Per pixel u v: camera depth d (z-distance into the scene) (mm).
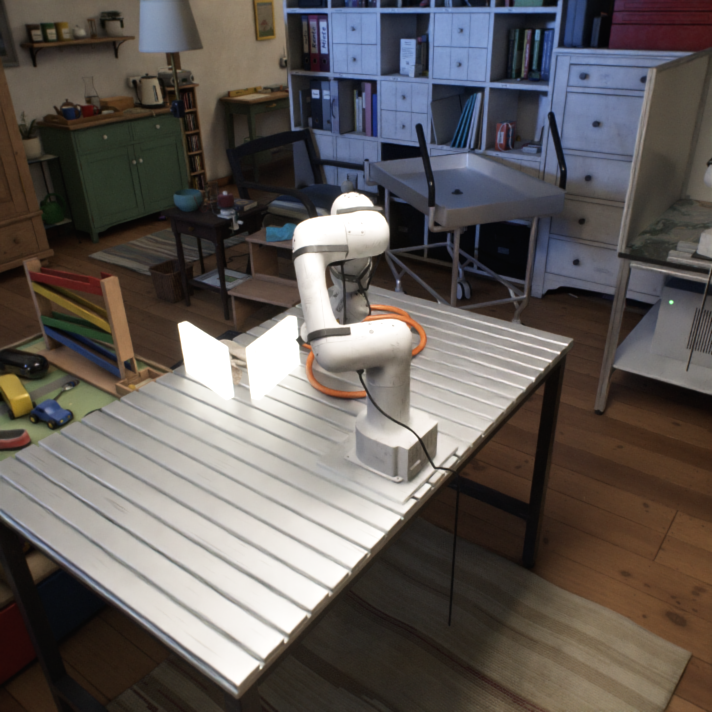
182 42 3392
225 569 1059
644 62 3053
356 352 1122
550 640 1844
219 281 3764
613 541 2172
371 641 1855
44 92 4683
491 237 3946
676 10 2904
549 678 1744
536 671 1763
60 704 1565
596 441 2644
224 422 1419
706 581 2019
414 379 1566
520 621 1901
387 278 4165
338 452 1301
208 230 3467
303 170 4400
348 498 1199
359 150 4272
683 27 2913
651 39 3004
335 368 1131
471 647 1831
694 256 2314
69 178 4725
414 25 4099
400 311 1849
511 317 3640
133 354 2028
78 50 4794
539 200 2907
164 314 3777
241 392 1523
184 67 5542
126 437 1379
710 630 1867
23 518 1173
